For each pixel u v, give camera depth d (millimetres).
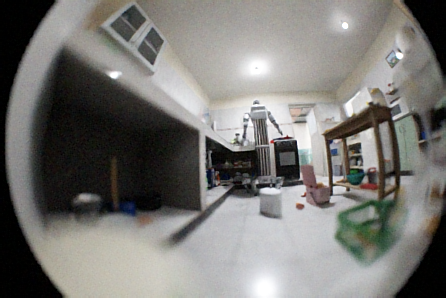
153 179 1090
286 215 901
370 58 962
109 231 89
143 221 550
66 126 338
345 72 1826
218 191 1804
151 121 867
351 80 1840
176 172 1039
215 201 1260
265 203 1036
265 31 1364
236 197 1749
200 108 2793
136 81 395
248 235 666
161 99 573
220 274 327
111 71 264
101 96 409
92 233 63
